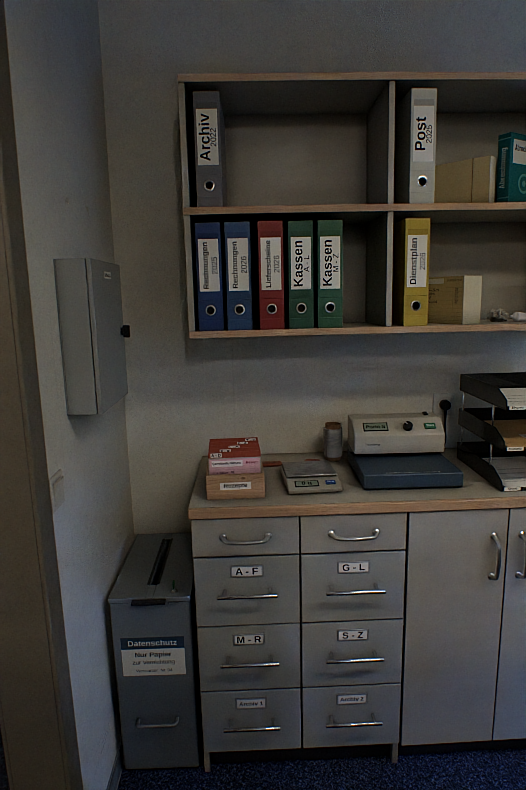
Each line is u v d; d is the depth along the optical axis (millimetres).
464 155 1857
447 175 1744
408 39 1790
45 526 1158
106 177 1808
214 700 1638
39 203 1206
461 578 1588
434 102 1548
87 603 1471
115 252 1888
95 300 1316
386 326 1666
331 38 1782
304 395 2004
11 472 1105
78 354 1325
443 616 1610
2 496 1114
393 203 1599
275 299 1638
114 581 1765
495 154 1859
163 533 2034
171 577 1711
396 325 1715
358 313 1946
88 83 1615
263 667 1622
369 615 1601
